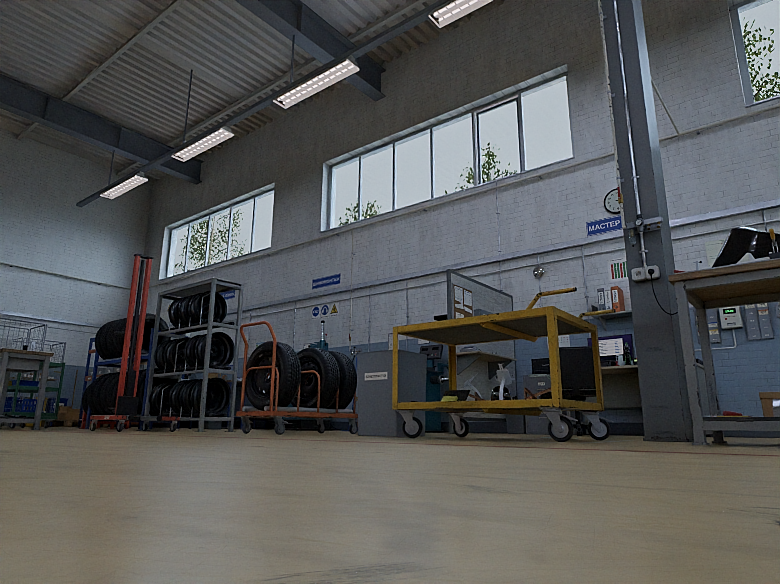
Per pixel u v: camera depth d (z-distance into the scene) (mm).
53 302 13098
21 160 13005
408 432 3740
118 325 7346
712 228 6295
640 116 3931
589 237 7132
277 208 11624
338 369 5160
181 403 6116
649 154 3837
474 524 442
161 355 6544
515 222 7935
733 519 479
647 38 7233
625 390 6454
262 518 460
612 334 6764
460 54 9239
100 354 7582
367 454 1519
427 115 9438
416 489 684
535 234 7695
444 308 8419
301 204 11138
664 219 3855
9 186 12722
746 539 392
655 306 3615
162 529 408
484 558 327
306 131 11518
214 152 13749
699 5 6890
